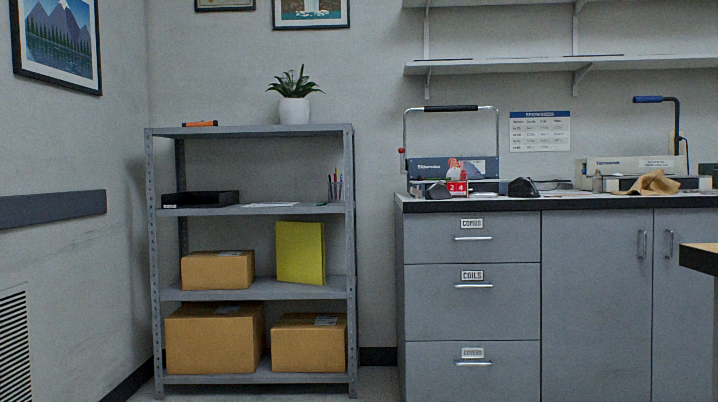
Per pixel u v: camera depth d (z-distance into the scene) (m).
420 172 2.275
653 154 2.572
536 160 2.592
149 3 2.606
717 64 2.450
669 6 2.527
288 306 2.676
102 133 2.171
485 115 2.586
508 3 2.515
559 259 1.876
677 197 1.838
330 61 2.595
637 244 1.864
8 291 1.587
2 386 1.564
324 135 2.550
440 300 1.898
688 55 2.290
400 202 2.026
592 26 2.544
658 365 1.887
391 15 2.572
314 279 2.431
